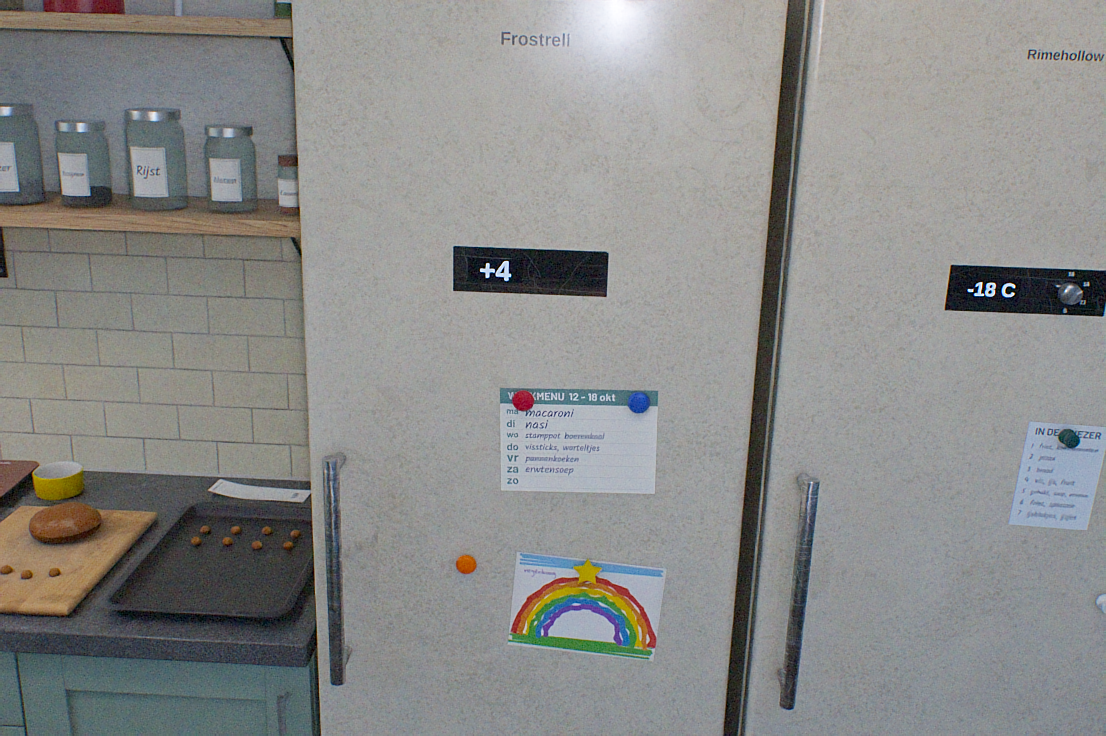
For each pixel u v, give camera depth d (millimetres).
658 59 1332
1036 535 1493
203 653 1660
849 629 1550
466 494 1517
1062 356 1417
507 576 1551
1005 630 1538
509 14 1325
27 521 1977
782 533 1511
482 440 1491
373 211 1405
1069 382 1427
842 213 1377
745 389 1452
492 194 1391
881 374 1436
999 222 1371
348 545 1549
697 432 1473
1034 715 1576
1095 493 1470
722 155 1363
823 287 1406
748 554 1653
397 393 1477
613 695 1600
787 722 1600
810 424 1462
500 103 1357
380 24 1336
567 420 1476
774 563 1525
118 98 2033
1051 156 1344
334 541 1481
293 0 1335
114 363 2181
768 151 1359
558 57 1337
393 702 1622
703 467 1487
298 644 1649
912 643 1551
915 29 1308
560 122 1360
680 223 1390
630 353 1445
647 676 1588
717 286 1412
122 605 1699
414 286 1432
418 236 1412
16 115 1879
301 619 1717
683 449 1481
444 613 1574
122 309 2146
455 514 1526
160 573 1840
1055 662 1549
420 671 1604
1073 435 1426
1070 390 1430
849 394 1447
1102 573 1505
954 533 1498
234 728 1730
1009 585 1517
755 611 1562
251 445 2219
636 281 1415
